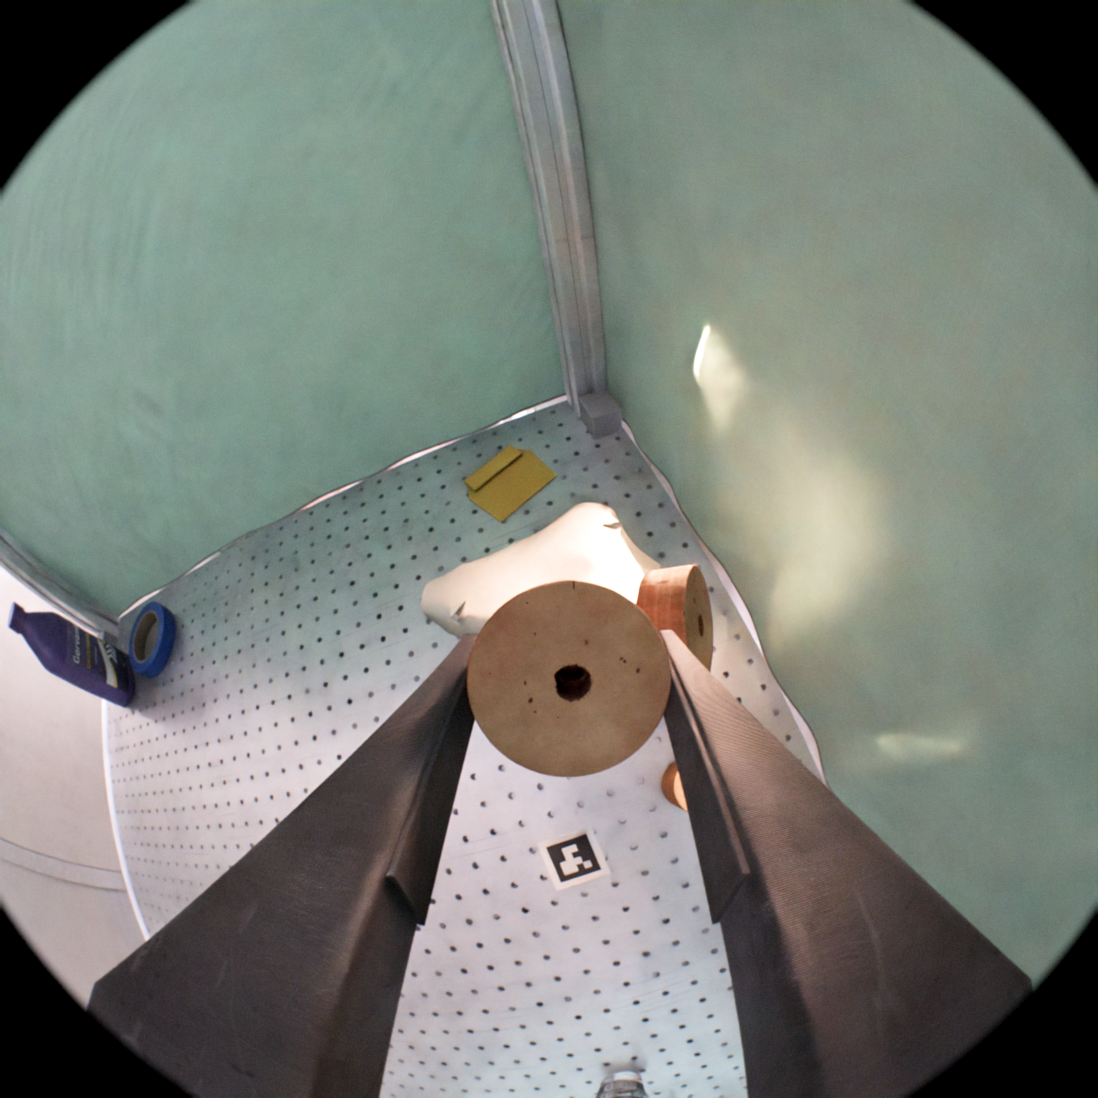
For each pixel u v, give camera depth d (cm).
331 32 9.8
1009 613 9.8
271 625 43.2
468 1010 21.3
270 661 40.9
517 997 22.0
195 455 37.3
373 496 50.0
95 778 43.7
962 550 11.8
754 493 28.9
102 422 27.1
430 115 21.1
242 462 41.3
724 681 34.2
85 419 25.2
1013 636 9.7
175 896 25.4
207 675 41.0
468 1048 18.4
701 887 25.8
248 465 42.1
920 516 13.8
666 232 23.4
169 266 20.8
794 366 19.2
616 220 28.5
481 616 30.9
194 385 31.3
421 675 38.3
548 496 46.1
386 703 37.3
